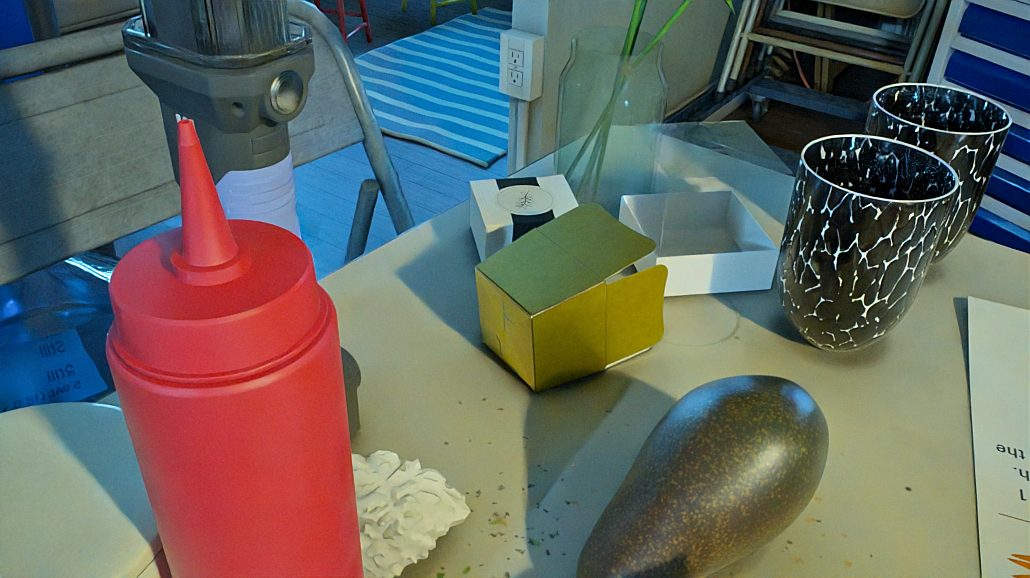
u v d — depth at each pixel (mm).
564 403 428
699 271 499
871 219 404
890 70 2095
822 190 413
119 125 733
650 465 328
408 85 2680
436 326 475
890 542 364
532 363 421
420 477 338
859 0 2130
